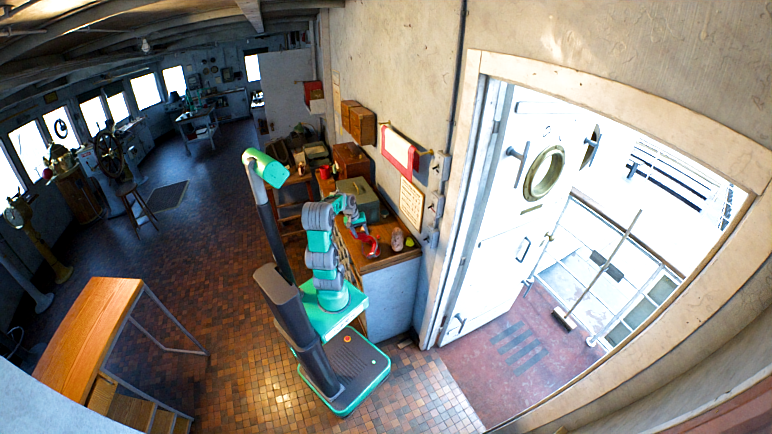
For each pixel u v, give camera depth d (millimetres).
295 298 804
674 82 302
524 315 2170
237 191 3728
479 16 685
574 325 1964
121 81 4233
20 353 952
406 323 1978
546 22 502
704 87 255
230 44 5959
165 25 1231
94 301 957
